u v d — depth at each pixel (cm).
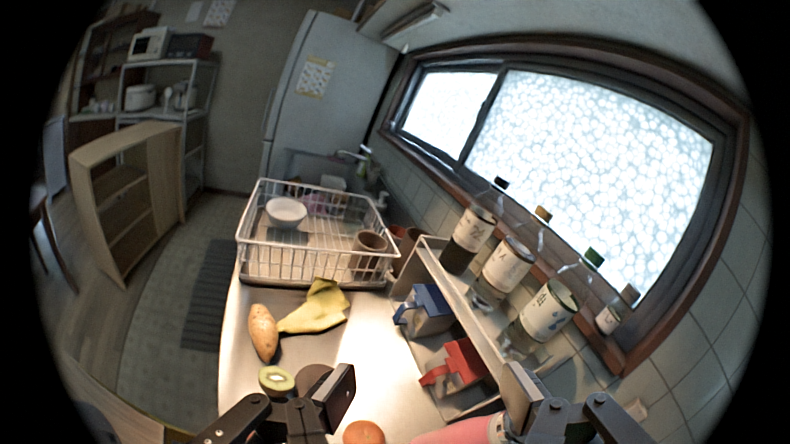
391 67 116.1
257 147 165.1
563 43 29.6
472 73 73.7
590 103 32.1
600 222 31.7
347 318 43.3
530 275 38.7
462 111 78.0
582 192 35.8
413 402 31.8
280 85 98.7
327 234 64.7
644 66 14.2
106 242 35.0
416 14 52.2
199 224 127.9
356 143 140.0
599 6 12.3
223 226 141.6
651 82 15.4
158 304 64.3
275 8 95.5
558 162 41.2
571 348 27.3
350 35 94.9
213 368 63.2
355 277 54.5
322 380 8.5
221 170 159.5
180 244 103.5
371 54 106.9
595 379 20.9
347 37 95.2
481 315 35.1
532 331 24.2
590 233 33.6
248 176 176.0
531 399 5.5
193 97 97.3
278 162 95.5
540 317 23.6
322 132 127.0
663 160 18.1
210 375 59.4
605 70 25.0
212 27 77.9
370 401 29.5
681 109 10.8
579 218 36.2
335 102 118.5
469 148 67.6
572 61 32.3
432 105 97.5
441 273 41.7
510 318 40.8
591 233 33.4
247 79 125.7
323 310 41.5
